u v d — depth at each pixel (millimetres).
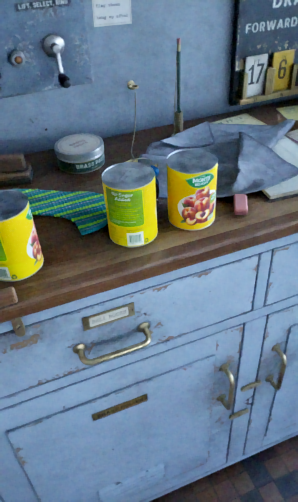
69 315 656
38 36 697
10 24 673
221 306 785
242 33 934
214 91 1006
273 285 808
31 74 725
